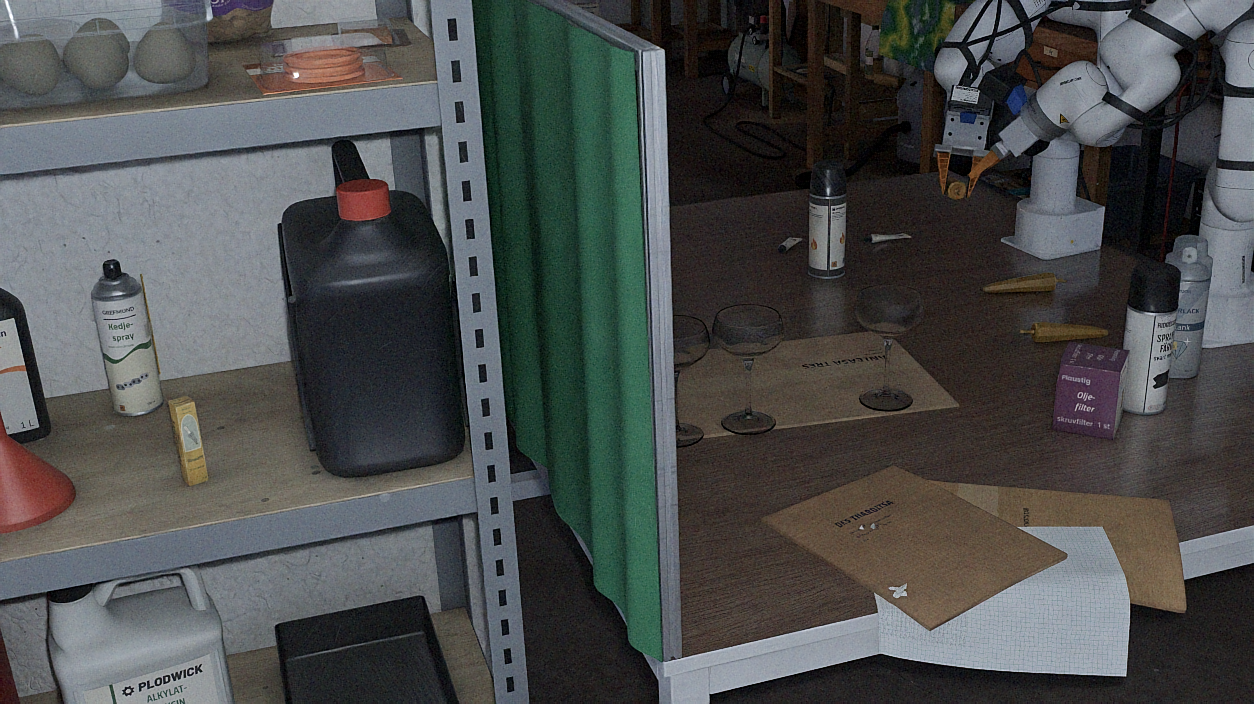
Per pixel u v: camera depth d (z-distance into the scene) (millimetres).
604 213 1280
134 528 1340
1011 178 4733
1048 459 1741
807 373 2006
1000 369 2003
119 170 1580
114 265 1531
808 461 1762
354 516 1389
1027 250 2467
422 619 1863
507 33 1563
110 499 1397
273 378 1668
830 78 6191
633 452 1304
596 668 2632
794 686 2556
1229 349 2038
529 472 2913
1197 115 4412
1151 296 1783
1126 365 1789
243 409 1588
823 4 5504
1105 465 1721
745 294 2328
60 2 1497
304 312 1363
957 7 4406
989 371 1998
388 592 1894
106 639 1501
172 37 1243
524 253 1669
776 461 1765
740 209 2778
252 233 1655
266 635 1860
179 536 1338
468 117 1272
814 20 5523
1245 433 1786
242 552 1365
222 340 1692
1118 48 1962
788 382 1980
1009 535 1559
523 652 1510
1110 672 1459
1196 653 2599
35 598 1739
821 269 2379
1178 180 4163
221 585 1812
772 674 1440
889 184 2902
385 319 1362
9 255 1577
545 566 2979
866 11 5093
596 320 1355
